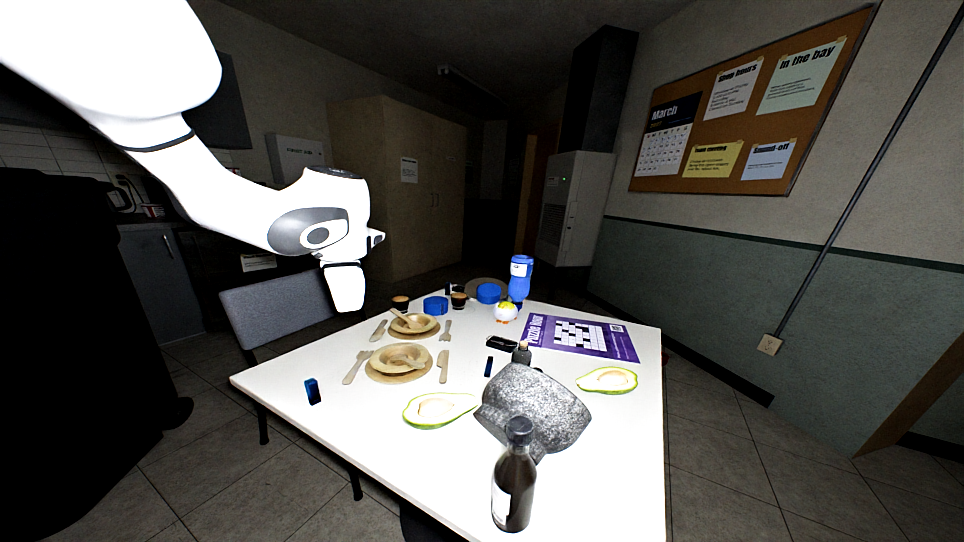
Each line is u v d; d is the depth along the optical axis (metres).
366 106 2.352
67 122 1.319
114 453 0.881
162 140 0.279
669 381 1.550
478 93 3.226
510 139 4.436
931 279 0.936
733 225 1.490
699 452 1.122
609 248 2.397
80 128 1.380
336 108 2.506
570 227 2.362
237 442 1.070
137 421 0.946
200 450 1.031
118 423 0.886
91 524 0.800
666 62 1.821
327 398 0.507
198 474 0.948
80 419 0.785
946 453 1.141
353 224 0.432
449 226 3.460
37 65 0.158
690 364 1.720
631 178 2.121
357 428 0.448
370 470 0.387
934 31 0.912
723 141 1.508
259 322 0.894
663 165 1.857
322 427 0.446
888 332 1.024
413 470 0.386
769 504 0.940
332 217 0.370
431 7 1.801
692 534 0.845
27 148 1.422
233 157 2.108
